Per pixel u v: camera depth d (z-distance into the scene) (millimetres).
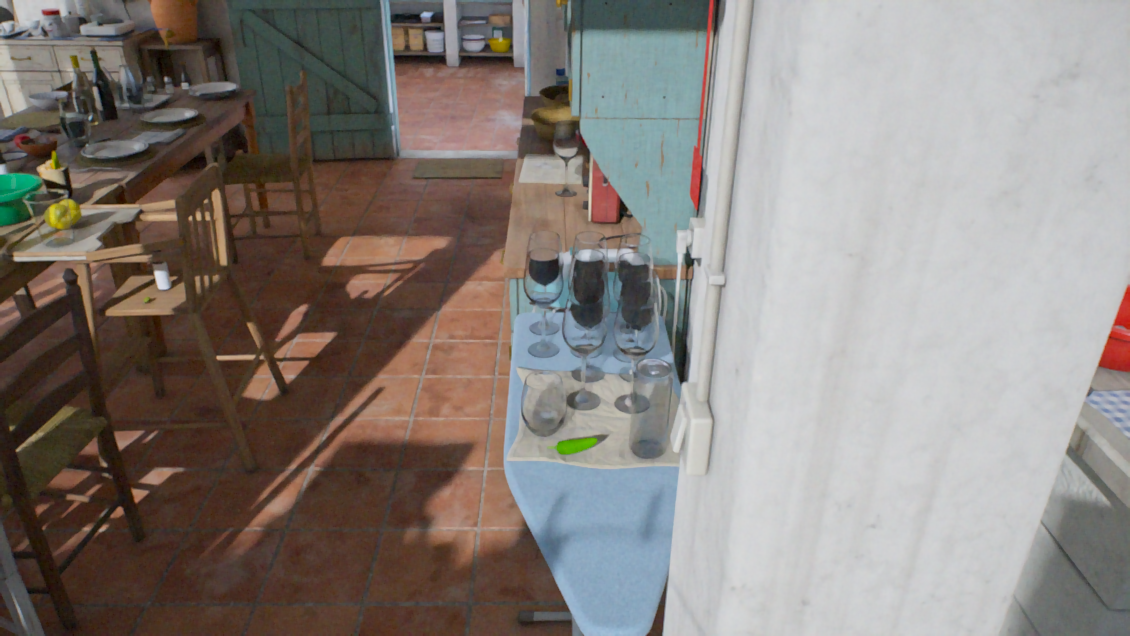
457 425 2935
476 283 3968
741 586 658
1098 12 455
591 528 1249
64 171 2728
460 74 8205
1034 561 1657
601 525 1255
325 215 4740
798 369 562
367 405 3039
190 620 2152
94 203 2768
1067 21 456
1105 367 1635
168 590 2241
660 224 2007
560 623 2159
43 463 2012
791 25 482
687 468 718
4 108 5069
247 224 4602
